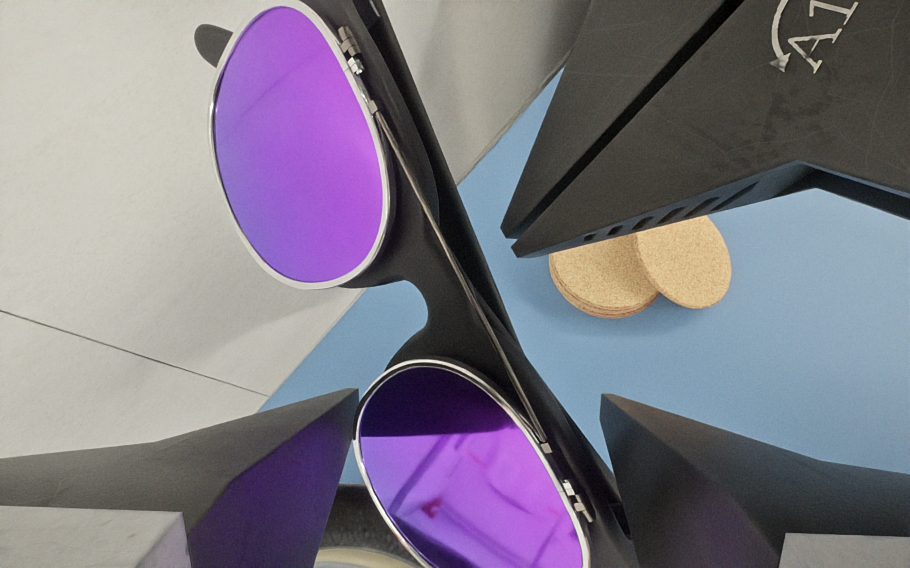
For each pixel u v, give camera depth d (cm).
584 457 8.2
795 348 28.2
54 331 44.3
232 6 40.4
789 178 6.8
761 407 27.3
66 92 34.3
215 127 10.1
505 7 75.0
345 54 7.9
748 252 30.4
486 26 73.8
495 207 32.7
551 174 7.7
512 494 8.3
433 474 9.0
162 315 54.0
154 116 40.4
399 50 10.0
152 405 61.5
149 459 5.8
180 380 63.1
